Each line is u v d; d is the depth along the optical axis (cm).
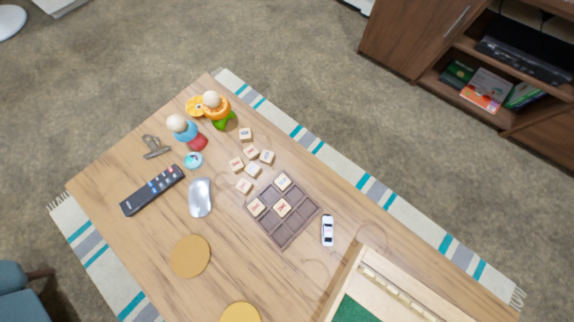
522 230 86.4
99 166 54.1
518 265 81.7
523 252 83.4
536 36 80.8
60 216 91.3
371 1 123.7
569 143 83.5
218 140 56.3
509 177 94.8
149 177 52.7
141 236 47.5
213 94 47.2
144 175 53.0
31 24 138.6
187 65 122.9
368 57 122.8
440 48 89.4
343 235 46.9
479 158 98.4
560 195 91.4
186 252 45.5
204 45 128.7
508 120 98.3
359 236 46.8
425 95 112.1
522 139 94.5
